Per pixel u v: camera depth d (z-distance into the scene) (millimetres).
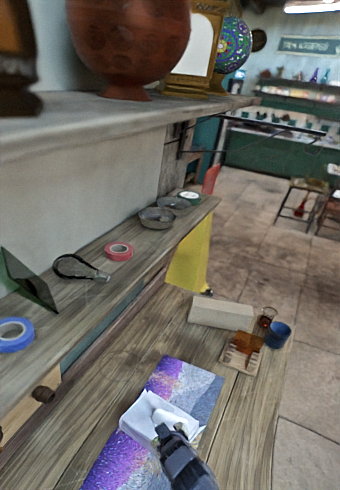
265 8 5268
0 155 207
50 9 431
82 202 671
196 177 5091
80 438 834
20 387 412
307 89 5594
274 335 1150
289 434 1689
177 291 1431
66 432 843
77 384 974
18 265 570
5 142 206
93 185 683
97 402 929
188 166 5128
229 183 5452
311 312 2624
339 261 3443
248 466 825
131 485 761
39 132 229
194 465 457
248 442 874
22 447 806
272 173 6090
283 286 2909
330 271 3237
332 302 2777
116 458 801
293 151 5657
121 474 775
